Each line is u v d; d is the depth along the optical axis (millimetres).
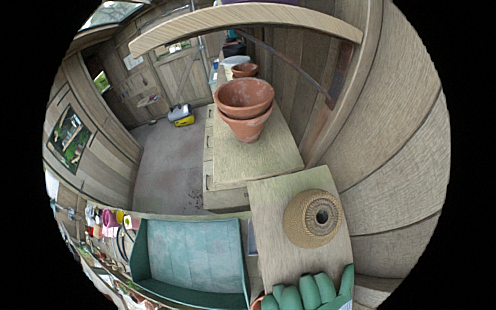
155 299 180
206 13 53
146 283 225
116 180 1162
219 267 410
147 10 645
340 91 134
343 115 159
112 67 1105
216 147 352
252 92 303
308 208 116
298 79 304
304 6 139
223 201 837
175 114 1975
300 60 262
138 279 216
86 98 592
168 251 438
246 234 510
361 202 141
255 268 408
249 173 303
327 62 172
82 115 560
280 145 341
